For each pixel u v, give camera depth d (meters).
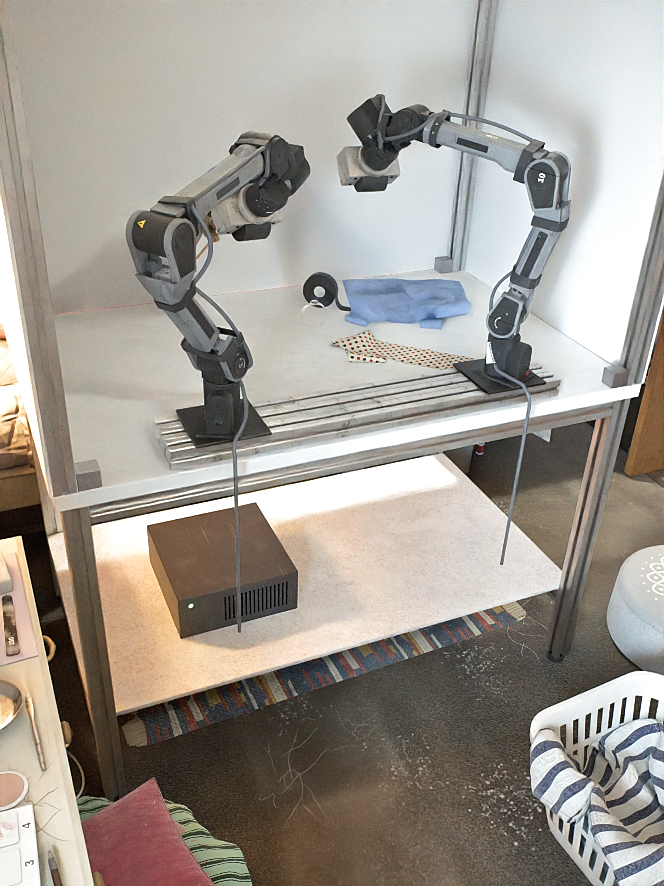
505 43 2.072
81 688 2.137
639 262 1.793
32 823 0.978
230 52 1.921
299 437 1.575
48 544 2.266
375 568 2.209
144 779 1.919
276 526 2.347
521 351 1.690
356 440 1.611
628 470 3.043
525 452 3.180
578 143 1.899
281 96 2.014
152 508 1.514
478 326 2.085
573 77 1.876
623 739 1.910
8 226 1.179
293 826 1.833
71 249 1.994
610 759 1.882
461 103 2.207
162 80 1.893
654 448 3.016
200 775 1.933
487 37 2.108
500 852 1.799
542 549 2.685
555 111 1.950
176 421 1.570
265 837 1.809
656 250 1.690
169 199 1.267
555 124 1.958
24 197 1.178
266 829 1.825
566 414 1.818
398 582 2.166
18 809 0.993
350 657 2.255
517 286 1.640
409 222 2.317
